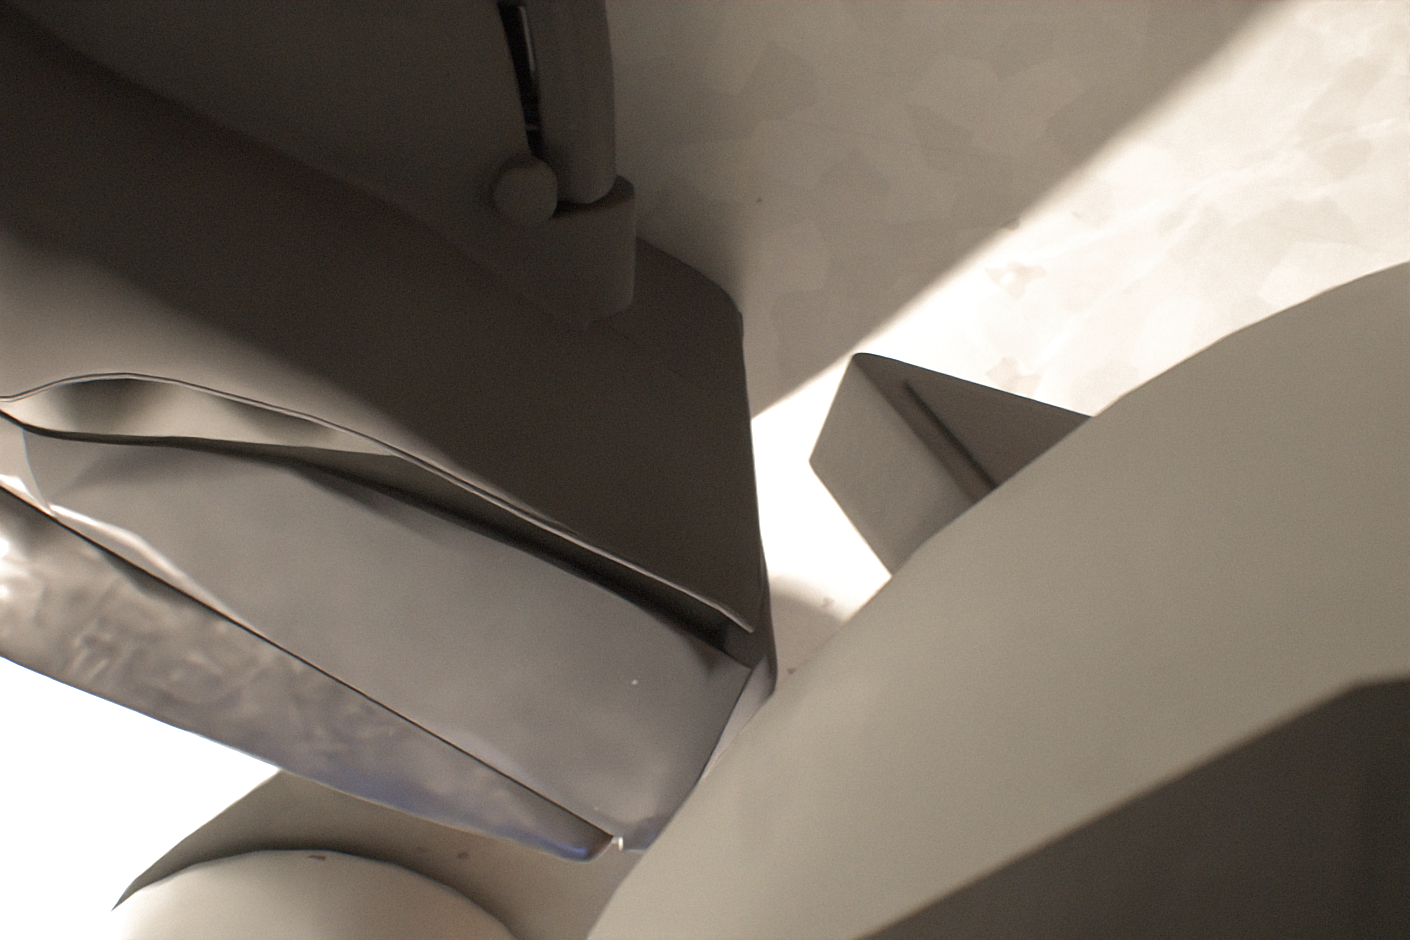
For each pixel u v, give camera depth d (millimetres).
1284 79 276
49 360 217
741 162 281
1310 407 57
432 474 224
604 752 235
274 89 225
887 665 60
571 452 229
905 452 86
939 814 54
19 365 217
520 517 227
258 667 232
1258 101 277
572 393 236
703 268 288
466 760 236
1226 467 57
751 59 275
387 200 233
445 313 228
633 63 275
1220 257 287
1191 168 281
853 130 279
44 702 321
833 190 283
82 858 335
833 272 288
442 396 222
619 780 236
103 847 334
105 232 216
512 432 226
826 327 292
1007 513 62
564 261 243
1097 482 60
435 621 228
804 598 312
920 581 62
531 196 234
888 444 88
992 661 57
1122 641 54
